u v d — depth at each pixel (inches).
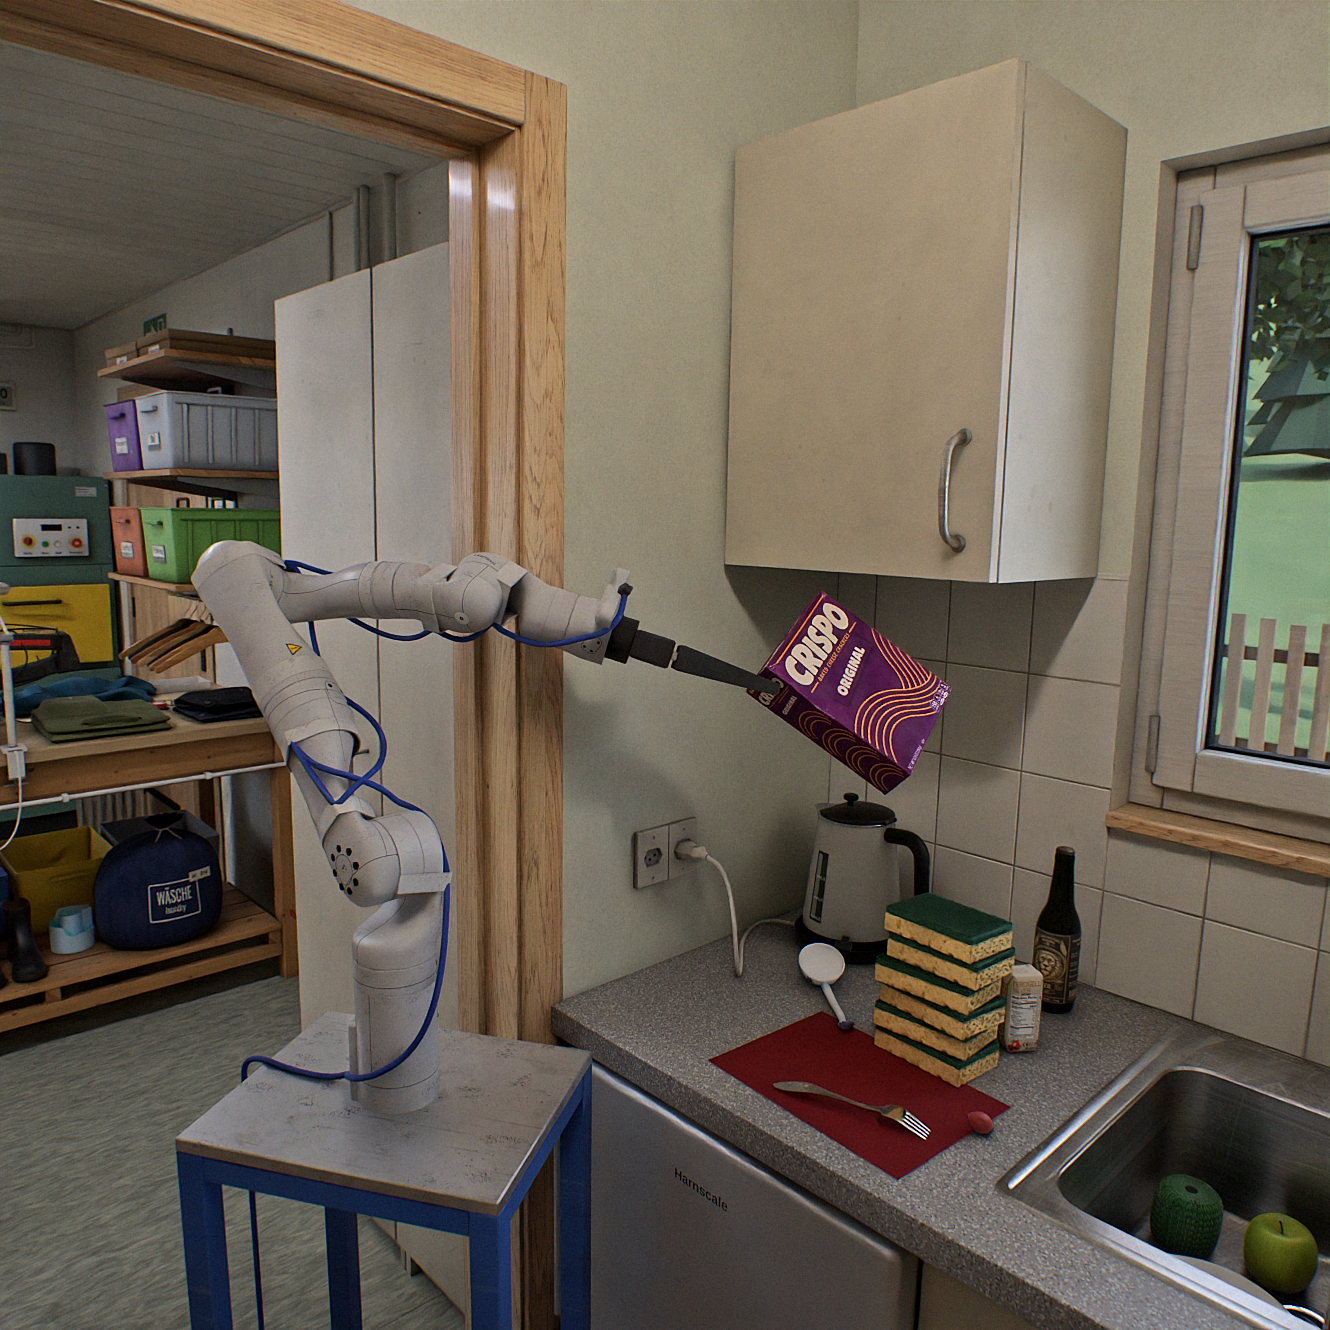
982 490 47.64
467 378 51.40
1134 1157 47.00
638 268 53.74
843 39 62.83
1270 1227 43.86
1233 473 52.87
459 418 53.09
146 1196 90.13
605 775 56.47
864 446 52.22
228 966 128.24
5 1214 86.88
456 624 46.93
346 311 73.17
